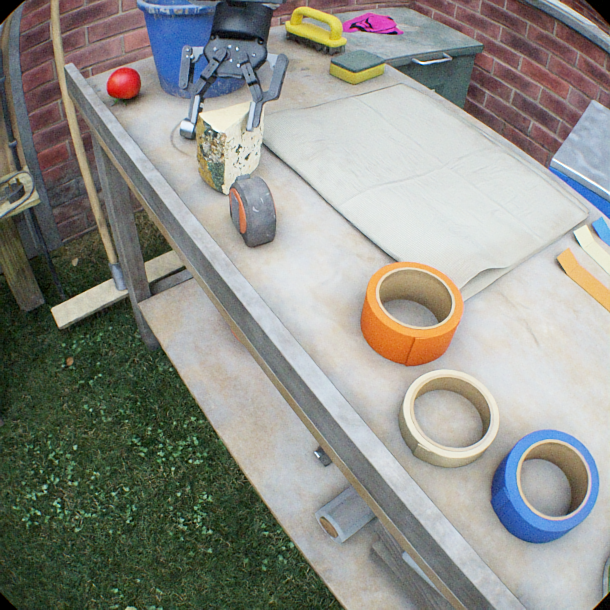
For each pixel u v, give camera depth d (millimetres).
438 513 387
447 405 508
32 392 1367
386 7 1848
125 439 1300
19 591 974
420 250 610
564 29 1376
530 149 1798
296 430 1119
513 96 1748
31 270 1461
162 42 775
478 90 1877
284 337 489
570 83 1494
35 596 982
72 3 1153
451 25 1811
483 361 543
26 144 1404
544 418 500
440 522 382
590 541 408
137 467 1256
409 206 670
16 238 1352
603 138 868
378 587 906
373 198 679
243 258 621
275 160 750
